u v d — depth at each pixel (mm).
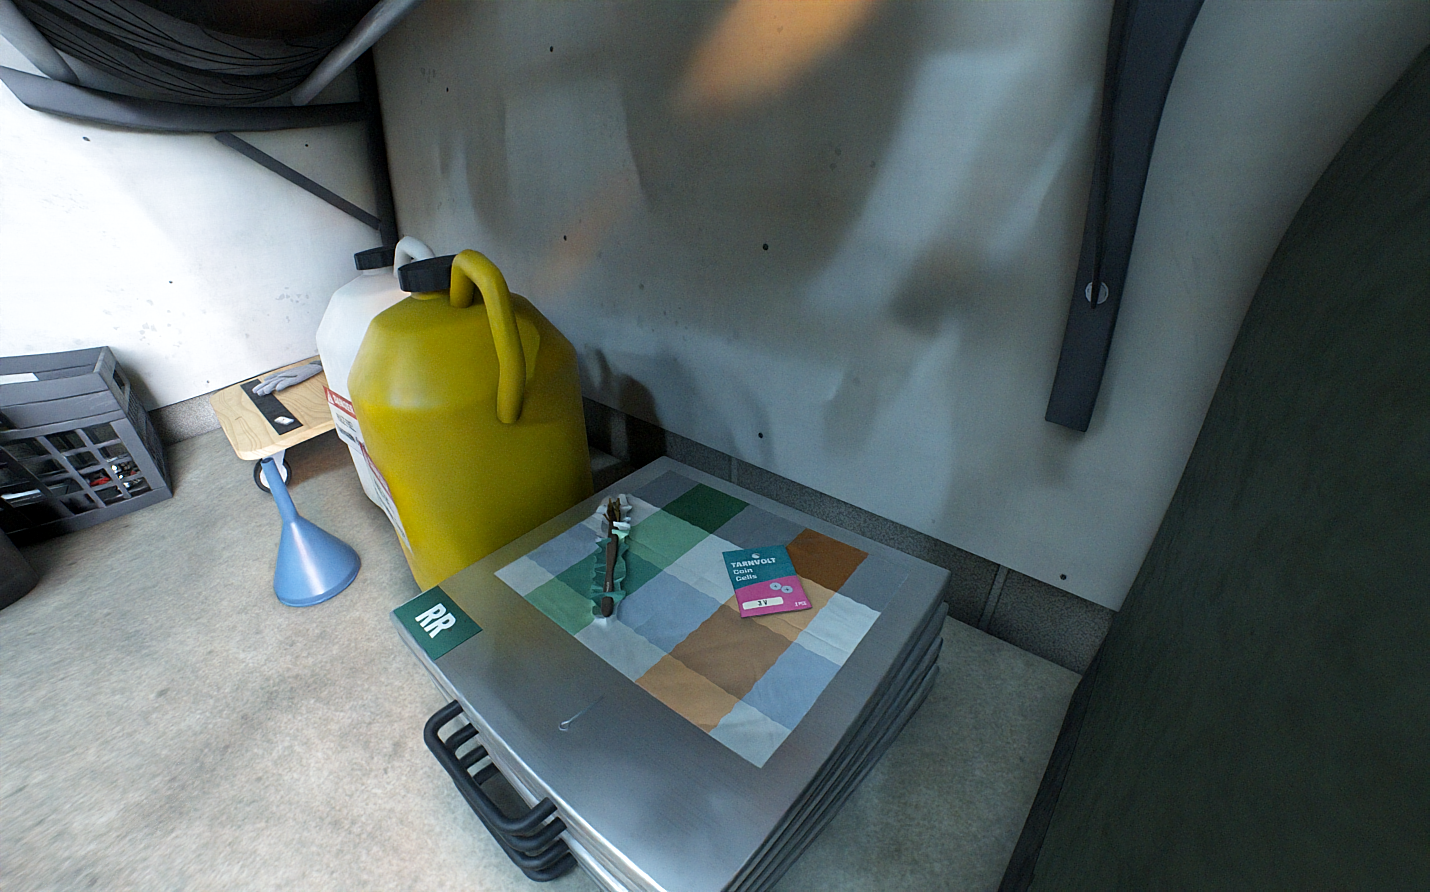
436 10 903
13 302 899
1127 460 441
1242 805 129
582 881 384
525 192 916
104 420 798
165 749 460
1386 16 269
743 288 680
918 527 634
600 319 902
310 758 464
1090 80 350
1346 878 102
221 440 1144
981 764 462
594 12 655
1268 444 205
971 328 506
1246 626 164
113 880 374
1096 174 347
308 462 1033
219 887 362
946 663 579
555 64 745
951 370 537
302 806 419
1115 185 340
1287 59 287
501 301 473
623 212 771
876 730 433
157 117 914
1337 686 116
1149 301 384
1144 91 304
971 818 414
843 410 648
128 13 573
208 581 695
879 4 431
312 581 666
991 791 435
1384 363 149
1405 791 98
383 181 1307
